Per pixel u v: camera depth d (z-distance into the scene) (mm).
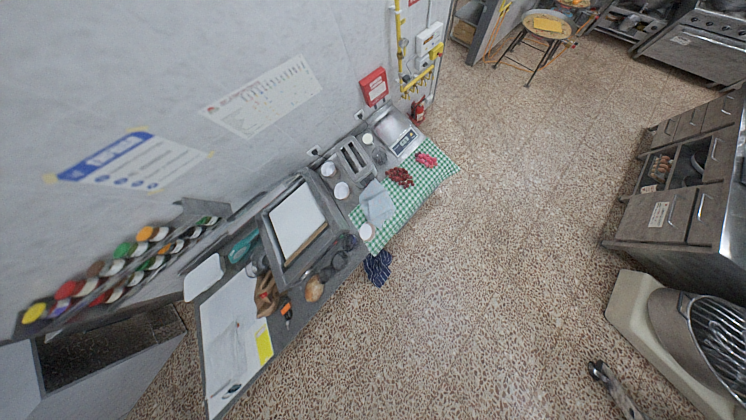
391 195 1352
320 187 1268
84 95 512
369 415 1310
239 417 1353
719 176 1274
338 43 987
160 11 518
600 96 2540
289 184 1234
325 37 914
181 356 1544
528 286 1594
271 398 1387
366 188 1390
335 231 1064
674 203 1341
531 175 2071
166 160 745
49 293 736
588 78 2720
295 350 1508
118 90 549
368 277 1707
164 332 1510
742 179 1189
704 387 1104
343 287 1693
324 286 1110
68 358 1130
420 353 1443
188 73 637
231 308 1091
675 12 2577
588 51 3009
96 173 622
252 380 937
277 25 738
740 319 1081
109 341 1289
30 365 1043
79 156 573
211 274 1132
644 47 2672
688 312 1065
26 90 448
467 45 3178
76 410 1113
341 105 1307
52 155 535
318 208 1181
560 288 1571
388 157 1511
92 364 1164
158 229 849
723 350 1108
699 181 1506
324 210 1129
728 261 1016
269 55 783
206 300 1121
